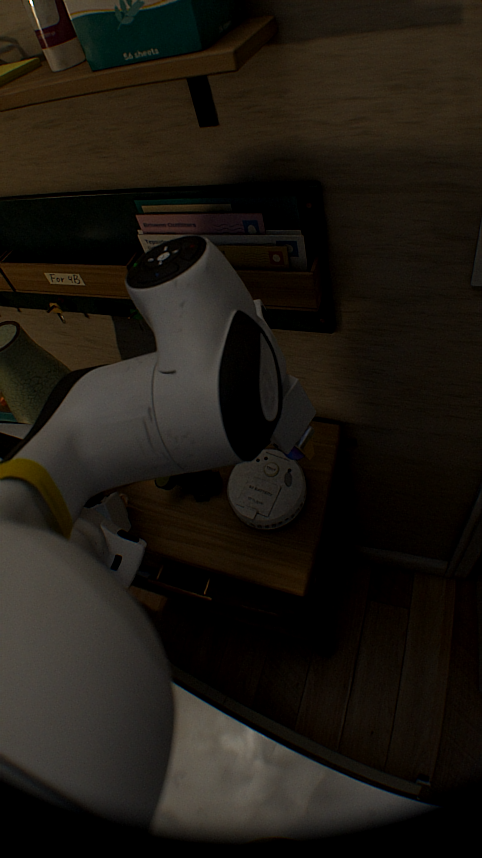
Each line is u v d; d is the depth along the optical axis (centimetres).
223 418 28.7
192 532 75.7
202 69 34.7
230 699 102.7
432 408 76.2
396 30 38.8
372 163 48.9
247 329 33.0
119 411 30.8
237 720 60.0
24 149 62.1
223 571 70.5
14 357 69.9
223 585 79.0
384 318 64.8
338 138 48.1
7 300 90.7
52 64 42.3
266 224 57.1
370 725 107.3
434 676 112.4
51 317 92.4
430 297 59.6
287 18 40.9
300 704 114.3
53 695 9.5
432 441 83.2
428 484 95.1
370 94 43.8
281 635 128.3
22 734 8.4
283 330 73.4
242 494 74.3
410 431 83.0
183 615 137.5
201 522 76.6
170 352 30.8
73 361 103.3
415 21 37.8
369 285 61.3
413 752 100.3
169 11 32.6
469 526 100.4
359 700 112.2
